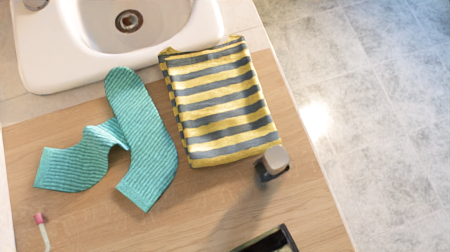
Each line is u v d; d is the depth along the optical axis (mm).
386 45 1737
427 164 1536
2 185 591
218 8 727
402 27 1776
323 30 1759
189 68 682
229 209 603
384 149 1556
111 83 669
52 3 719
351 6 1813
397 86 1662
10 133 641
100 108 661
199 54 692
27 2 694
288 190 615
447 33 1770
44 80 659
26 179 613
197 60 689
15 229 584
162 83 680
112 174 619
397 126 1594
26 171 618
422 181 1510
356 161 1536
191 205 604
